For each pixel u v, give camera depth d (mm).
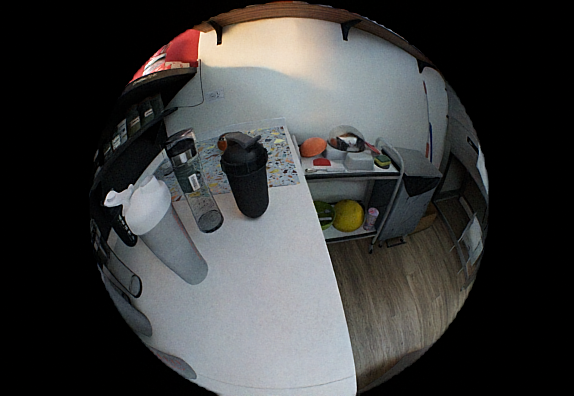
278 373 161
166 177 618
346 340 204
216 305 262
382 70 683
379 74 711
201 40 430
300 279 306
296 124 962
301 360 183
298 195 479
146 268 299
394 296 973
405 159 909
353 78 756
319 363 174
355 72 724
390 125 982
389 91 794
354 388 99
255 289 292
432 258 1119
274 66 693
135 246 346
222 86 727
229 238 382
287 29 501
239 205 382
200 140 902
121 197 145
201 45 466
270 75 731
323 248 353
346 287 1112
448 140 931
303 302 271
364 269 1200
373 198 1293
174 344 167
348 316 938
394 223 1103
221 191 507
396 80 718
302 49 621
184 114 782
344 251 1344
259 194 364
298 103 870
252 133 864
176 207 469
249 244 369
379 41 486
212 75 659
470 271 717
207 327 223
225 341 206
